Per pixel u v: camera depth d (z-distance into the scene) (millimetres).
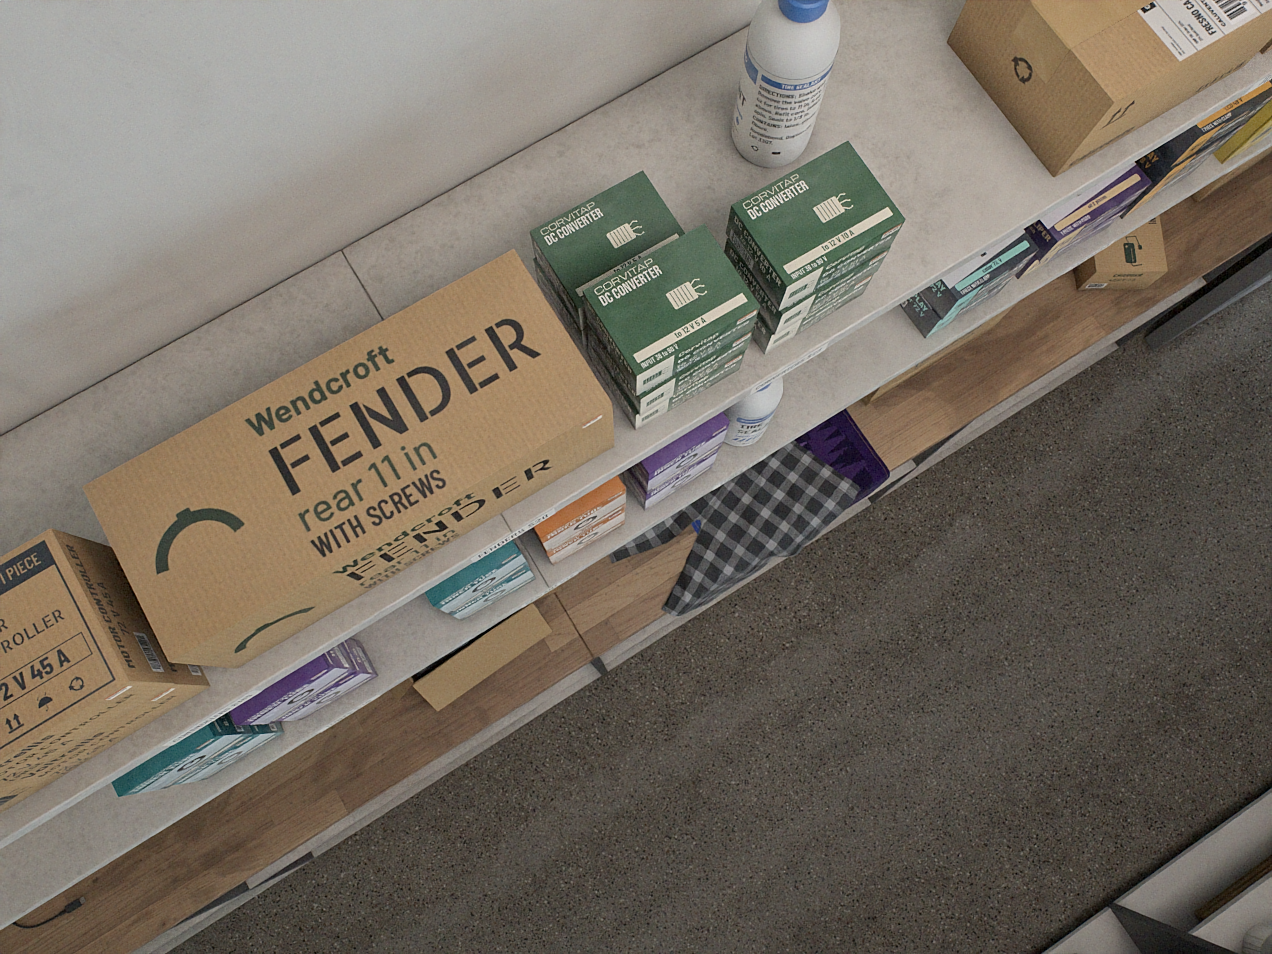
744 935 2231
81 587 613
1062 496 2471
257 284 783
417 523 648
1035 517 2458
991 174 817
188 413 768
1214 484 2479
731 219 686
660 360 646
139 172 610
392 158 738
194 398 771
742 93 752
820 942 2228
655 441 763
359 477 643
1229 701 2354
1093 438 2507
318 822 1436
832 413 1146
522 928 2235
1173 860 2177
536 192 813
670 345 648
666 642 2385
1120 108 736
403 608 1091
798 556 2435
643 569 1523
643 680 2364
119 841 1033
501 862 2267
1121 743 2331
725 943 2227
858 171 678
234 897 1760
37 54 502
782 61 686
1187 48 724
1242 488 2476
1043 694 2357
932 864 2267
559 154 821
